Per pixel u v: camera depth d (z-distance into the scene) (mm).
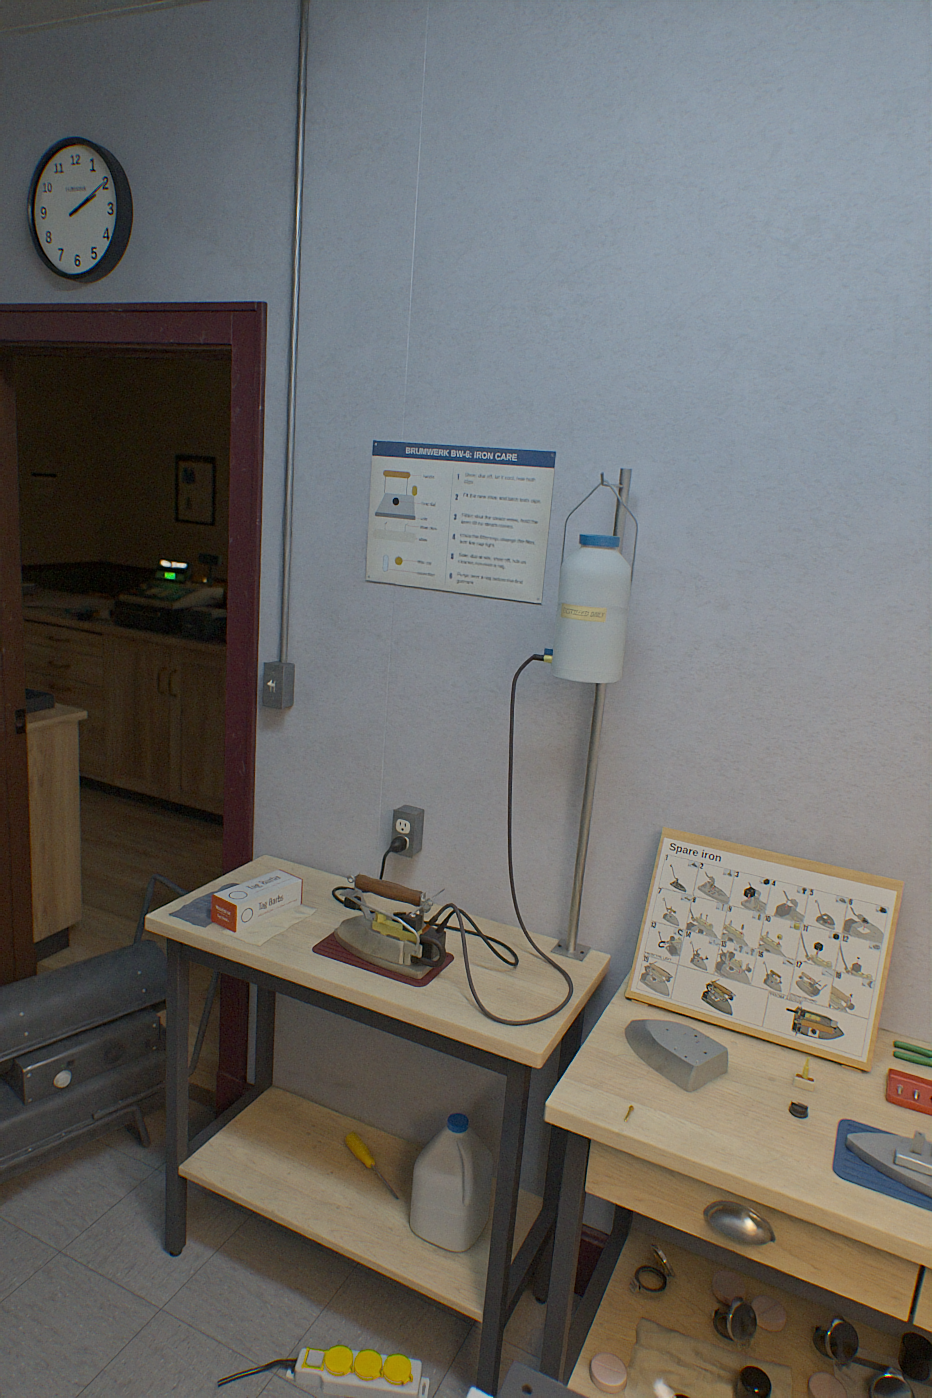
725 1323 1801
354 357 1977
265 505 2145
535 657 1722
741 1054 1625
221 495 6584
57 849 3316
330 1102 2385
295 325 2006
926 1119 1490
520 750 1971
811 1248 1336
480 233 1810
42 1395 1814
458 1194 1880
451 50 1772
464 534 1934
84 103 2166
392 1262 1879
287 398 2068
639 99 1642
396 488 1984
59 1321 1970
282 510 2127
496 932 1996
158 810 4870
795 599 1676
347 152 1901
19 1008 2261
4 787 2830
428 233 1856
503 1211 1709
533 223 1762
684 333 1678
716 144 1601
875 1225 1259
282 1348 1949
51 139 2227
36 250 2258
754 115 1569
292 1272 2134
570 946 1928
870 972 1633
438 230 1846
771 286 1603
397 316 1917
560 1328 1551
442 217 1838
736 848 1765
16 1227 2198
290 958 1823
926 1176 1328
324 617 2128
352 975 1779
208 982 3295
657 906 1793
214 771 4604
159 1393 1836
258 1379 1879
